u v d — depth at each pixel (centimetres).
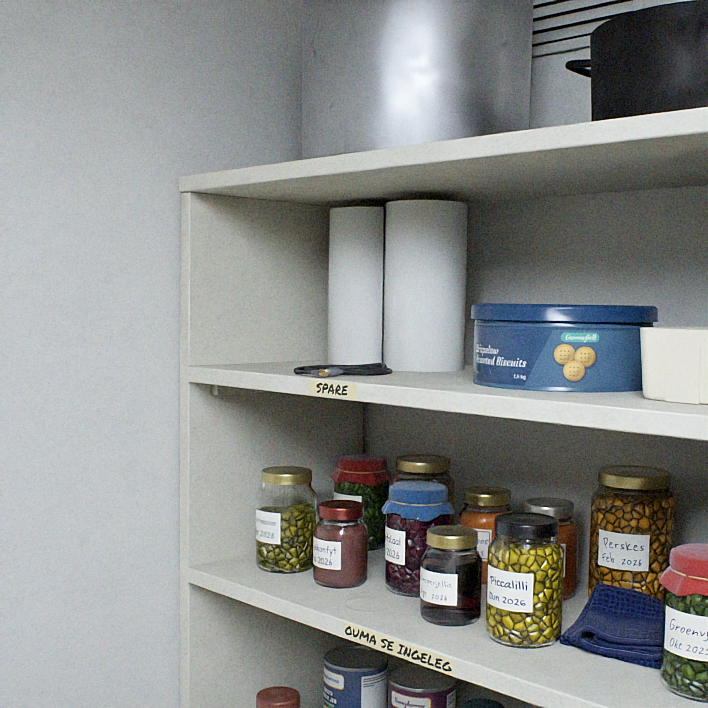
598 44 97.7
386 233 132.6
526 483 139.5
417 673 144.3
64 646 127.0
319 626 117.3
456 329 130.8
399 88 113.0
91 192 126.8
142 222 132.5
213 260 137.1
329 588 127.0
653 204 124.5
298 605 119.9
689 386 91.5
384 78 113.4
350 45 115.0
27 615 123.0
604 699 91.9
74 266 125.6
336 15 116.1
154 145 133.3
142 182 132.2
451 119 113.5
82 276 126.5
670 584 93.1
